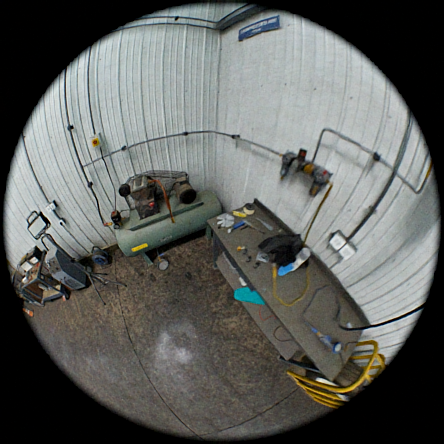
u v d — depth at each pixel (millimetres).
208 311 1274
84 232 1186
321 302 586
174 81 764
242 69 612
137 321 1053
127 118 807
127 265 1556
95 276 972
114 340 776
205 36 387
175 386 555
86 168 827
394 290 212
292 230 977
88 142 685
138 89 648
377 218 359
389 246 294
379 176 291
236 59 573
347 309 501
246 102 827
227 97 955
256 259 830
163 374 646
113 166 1034
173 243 1908
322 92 333
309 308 573
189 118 1167
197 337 1045
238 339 1046
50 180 520
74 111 355
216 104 1126
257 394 504
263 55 399
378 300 316
